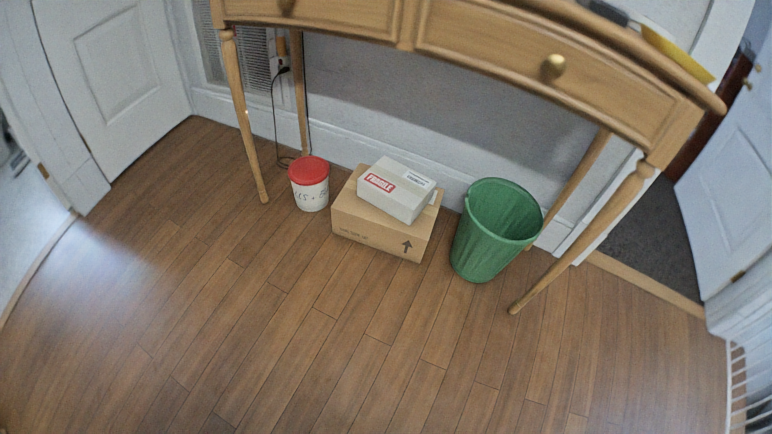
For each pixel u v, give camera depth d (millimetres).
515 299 910
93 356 607
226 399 645
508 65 385
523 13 317
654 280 993
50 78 526
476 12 347
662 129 318
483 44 378
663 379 728
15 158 1005
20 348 496
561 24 311
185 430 567
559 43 325
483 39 373
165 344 697
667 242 1150
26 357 491
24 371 456
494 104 767
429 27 392
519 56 367
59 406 458
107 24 665
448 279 935
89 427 468
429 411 691
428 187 884
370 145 1056
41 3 325
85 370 570
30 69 420
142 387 604
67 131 697
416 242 880
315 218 1026
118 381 590
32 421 364
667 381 721
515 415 688
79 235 848
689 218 1219
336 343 782
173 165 1123
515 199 863
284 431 622
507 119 782
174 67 1102
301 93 952
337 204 903
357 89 921
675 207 1344
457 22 369
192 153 1175
